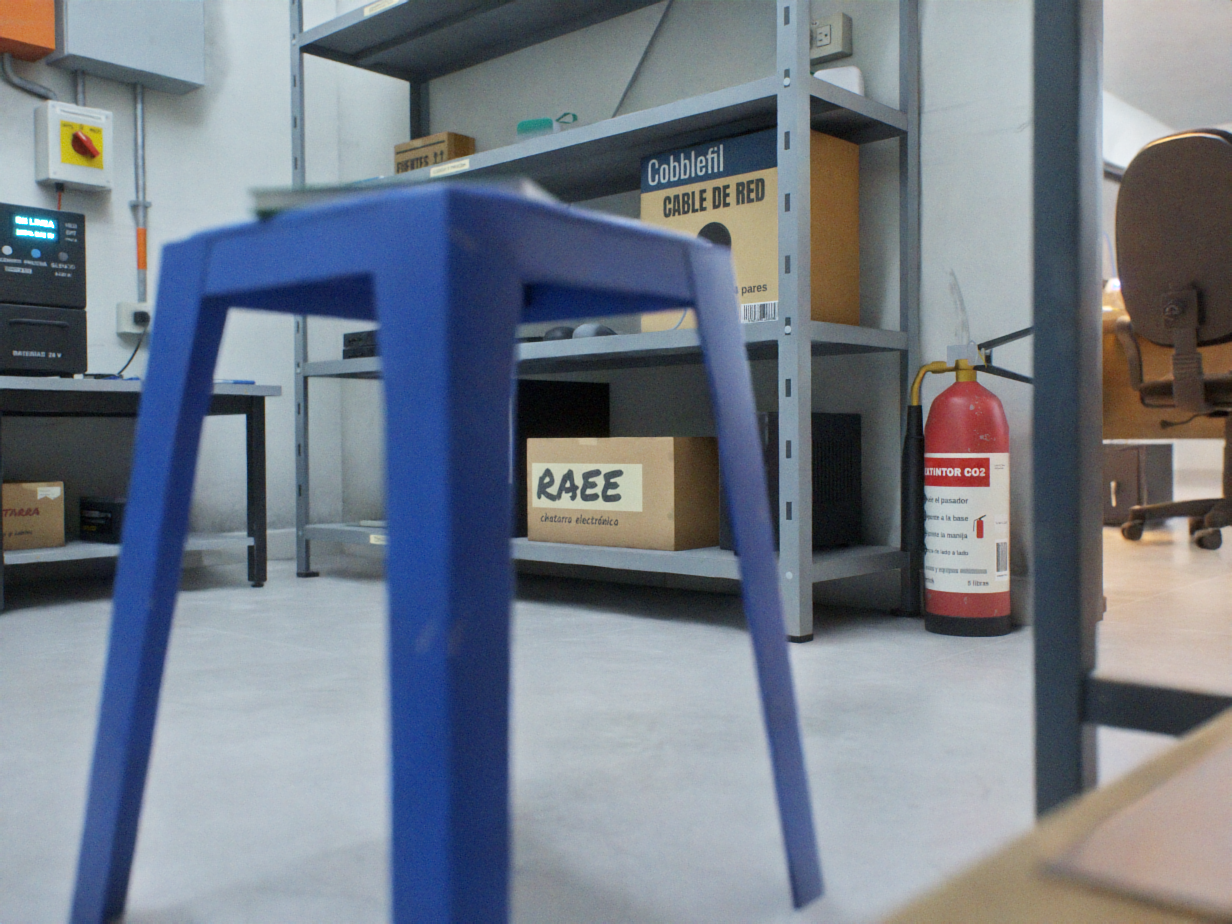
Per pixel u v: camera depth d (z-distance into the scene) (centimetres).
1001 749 118.6
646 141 221.0
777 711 78.8
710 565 191.9
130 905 80.5
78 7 265.9
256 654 174.7
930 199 207.6
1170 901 36.3
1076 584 81.4
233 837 93.9
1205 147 318.1
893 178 212.5
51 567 272.6
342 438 330.9
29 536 231.4
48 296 221.8
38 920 78.2
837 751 118.1
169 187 294.2
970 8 202.2
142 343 289.1
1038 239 82.9
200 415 79.4
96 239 280.9
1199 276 324.2
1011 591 197.6
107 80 282.9
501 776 58.3
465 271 59.8
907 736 123.9
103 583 265.7
